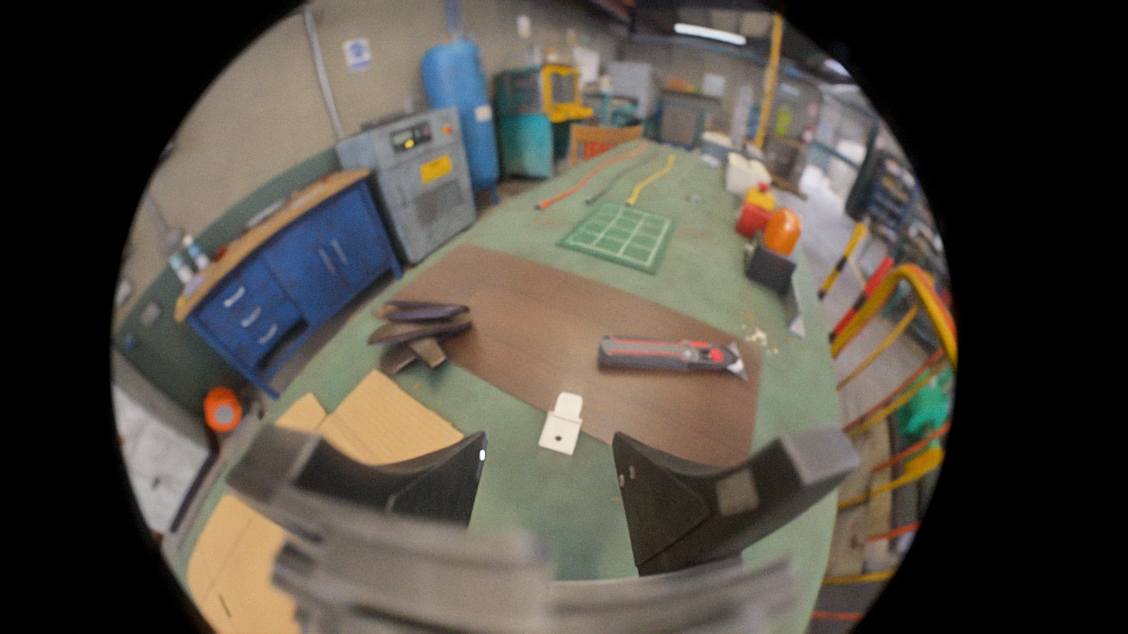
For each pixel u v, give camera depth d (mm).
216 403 1005
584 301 368
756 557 164
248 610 121
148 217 424
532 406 282
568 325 344
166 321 741
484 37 1611
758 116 3042
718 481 51
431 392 299
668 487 75
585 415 271
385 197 1463
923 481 408
